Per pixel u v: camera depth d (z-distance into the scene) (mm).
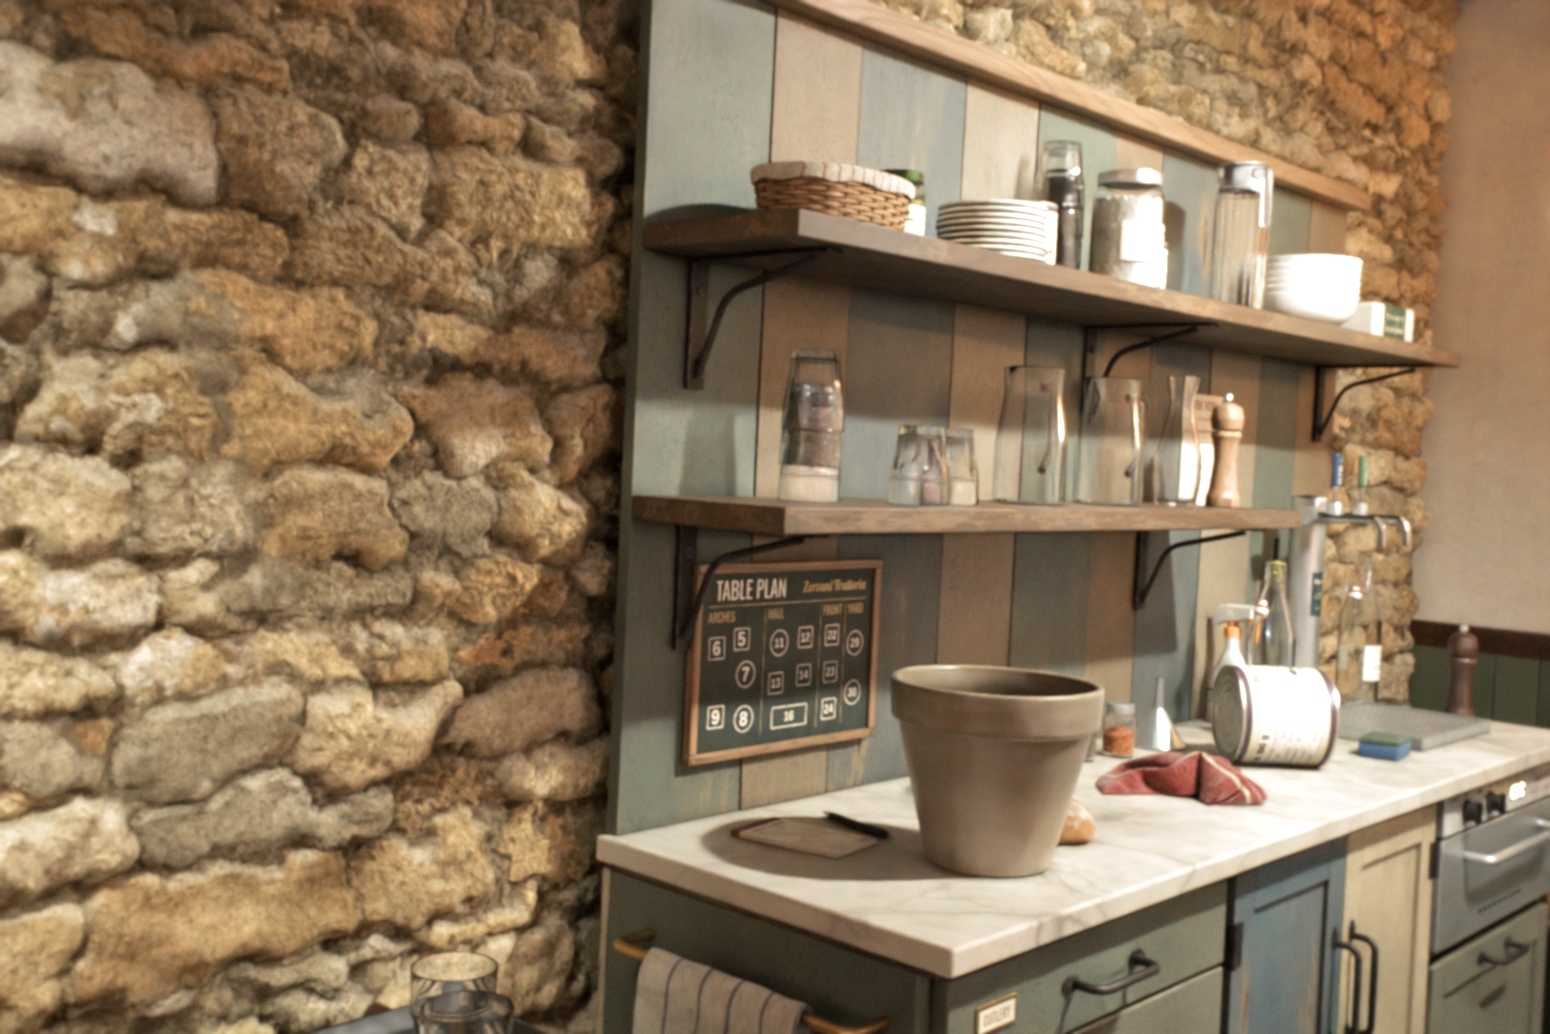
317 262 1543
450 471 1691
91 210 1401
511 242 1732
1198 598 2845
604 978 1828
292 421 1533
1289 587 2953
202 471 1480
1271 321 2442
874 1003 1543
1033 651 2448
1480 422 3718
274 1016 1585
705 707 1895
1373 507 3559
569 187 1763
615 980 1815
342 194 1583
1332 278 2730
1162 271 2495
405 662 1655
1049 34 2511
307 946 1602
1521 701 3646
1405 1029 2449
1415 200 3612
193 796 1487
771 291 1947
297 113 1510
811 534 1703
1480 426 3718
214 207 1478
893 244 1733
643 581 1820
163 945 1476
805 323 1998
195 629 1486
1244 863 1906
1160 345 2685
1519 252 3660
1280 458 3064
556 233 1758
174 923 1485
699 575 1866
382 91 1621
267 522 1536
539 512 1765
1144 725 2561
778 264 1873
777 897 1615
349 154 1591
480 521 1725
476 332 1705
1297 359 3033
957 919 1554
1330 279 2729
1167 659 2778
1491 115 3705
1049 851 1736
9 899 1380
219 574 1505
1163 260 2495
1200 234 2763
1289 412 3080
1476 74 3729
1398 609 3725
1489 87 3709
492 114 1701
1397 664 3749
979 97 2248
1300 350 2811
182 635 1488
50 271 1381
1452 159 3765
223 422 1489
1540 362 3628
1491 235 3703
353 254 1575
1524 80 3656
